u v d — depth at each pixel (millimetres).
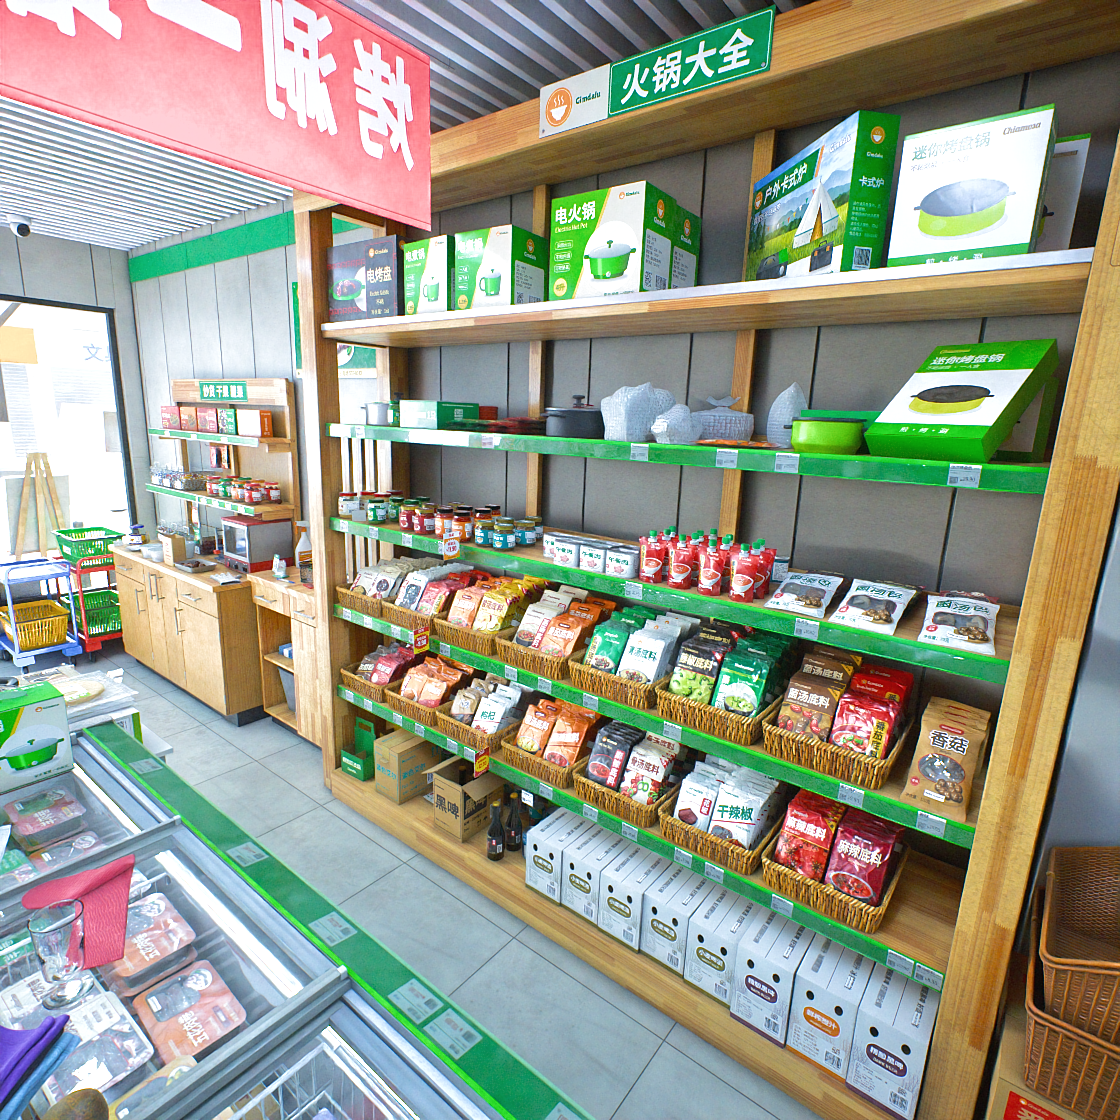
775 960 1751
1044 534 1247
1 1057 933
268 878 1353
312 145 1691
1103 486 1182
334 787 3042
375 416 2622
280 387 3598
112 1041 1149
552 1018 1974
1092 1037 1204
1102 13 1293
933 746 1542
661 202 1765
